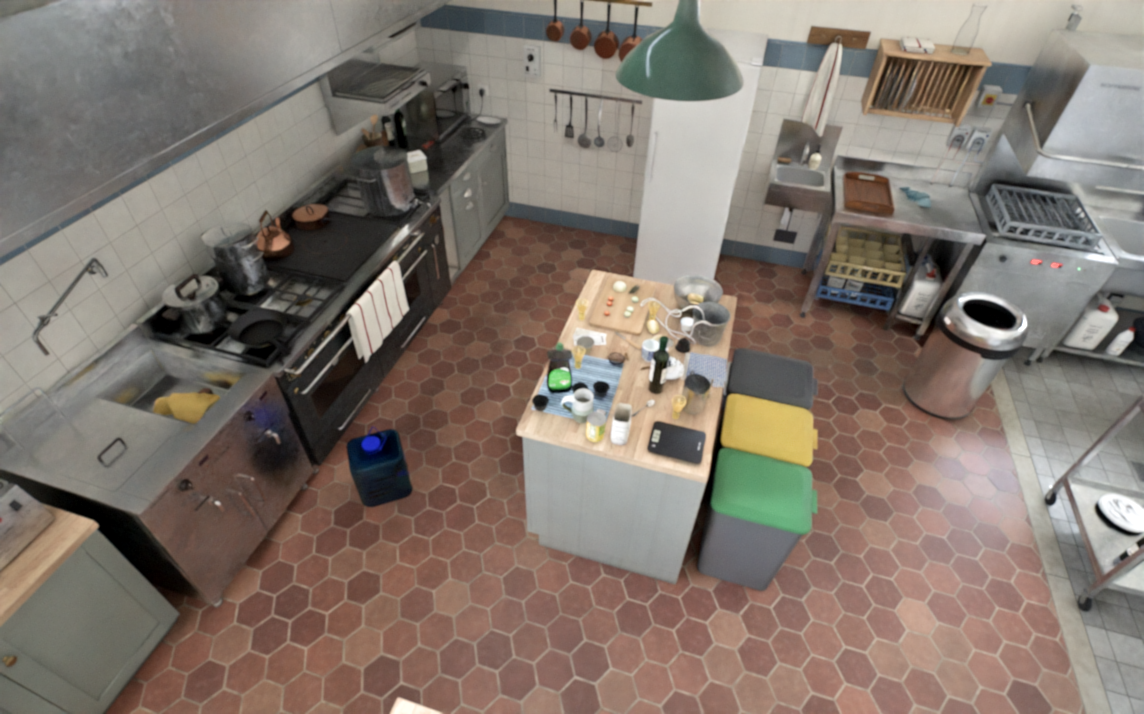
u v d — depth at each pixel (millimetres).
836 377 4037
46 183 1521
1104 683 2670
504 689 2612
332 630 2780
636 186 4904
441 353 4142
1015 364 4159
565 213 5271
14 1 1456
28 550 2077
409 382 3935
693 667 2690
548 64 4469
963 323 3392
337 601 2879
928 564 3069
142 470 2329
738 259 5027
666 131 3859
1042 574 3039
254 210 3434
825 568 3043
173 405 2750
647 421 2551
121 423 2492
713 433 2510
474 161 4461
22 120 1441
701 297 3111
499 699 2583
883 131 4099
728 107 3652
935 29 3651
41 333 2465
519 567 3019
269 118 3394
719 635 2794
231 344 2910
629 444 2461
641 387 2695
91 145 1607
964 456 3573
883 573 3029
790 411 2961
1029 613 2893
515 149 5008
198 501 2478
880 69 3632
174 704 2548
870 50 3814
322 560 3029
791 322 4444
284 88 2216
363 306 3171
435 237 4006
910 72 3789
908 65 3795
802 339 4309
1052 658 2744
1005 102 3785
